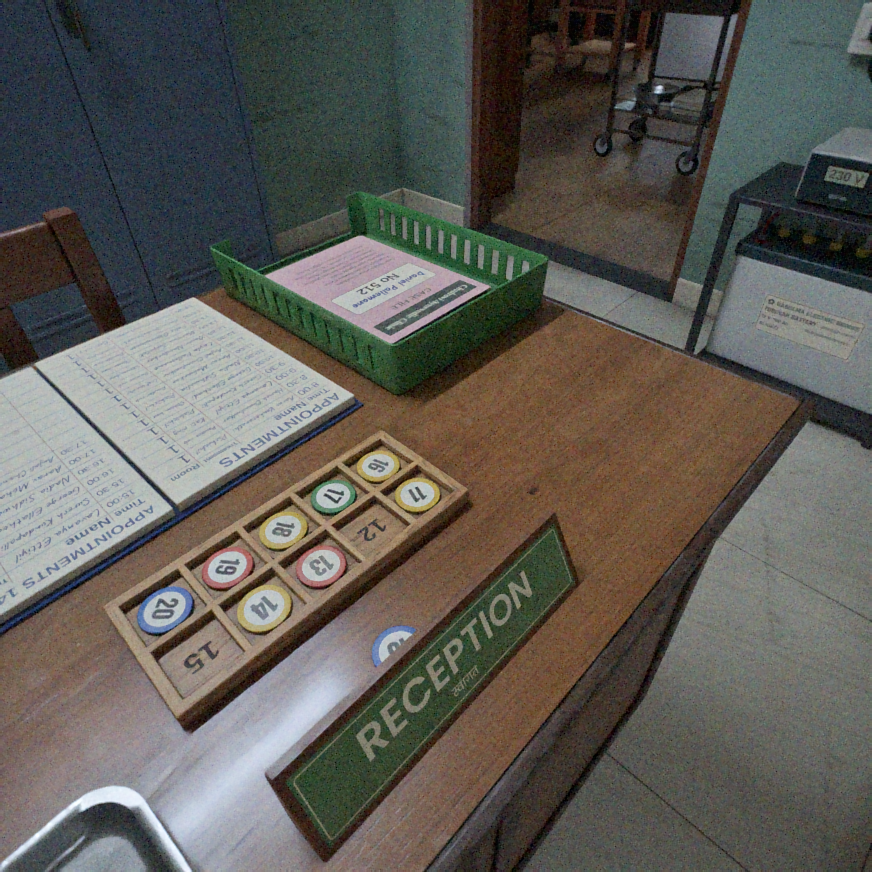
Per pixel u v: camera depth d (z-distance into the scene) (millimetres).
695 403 596
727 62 1776
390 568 457
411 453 530
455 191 2722
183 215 1772
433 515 475
